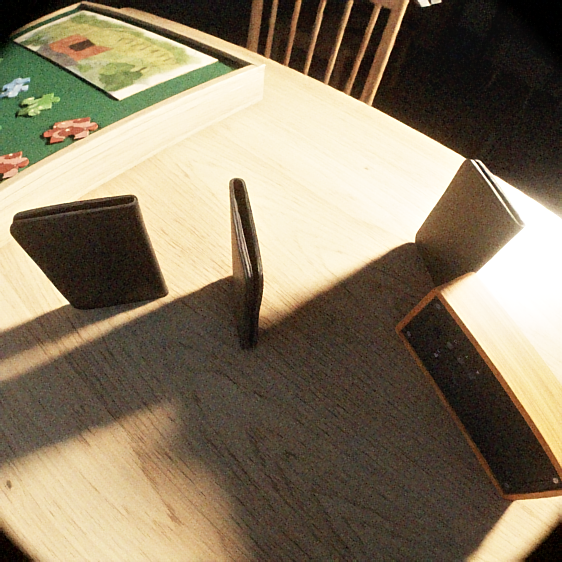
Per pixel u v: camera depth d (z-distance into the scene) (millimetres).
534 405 169
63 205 170
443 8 2268
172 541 175
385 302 279
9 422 197
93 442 199
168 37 439
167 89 354
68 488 182
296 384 234
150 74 368
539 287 308
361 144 402
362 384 239
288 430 217
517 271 316
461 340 202
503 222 210
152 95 344
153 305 256
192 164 350
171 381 226
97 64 377
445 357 221
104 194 315
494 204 216
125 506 182
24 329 233
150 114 315
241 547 178
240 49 526
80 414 207
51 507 175
